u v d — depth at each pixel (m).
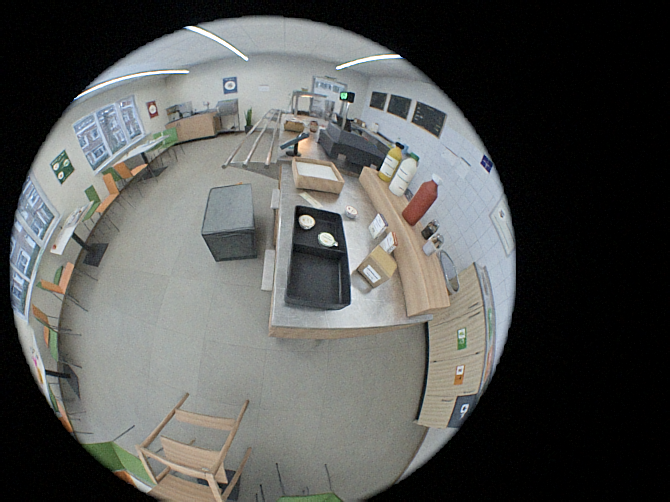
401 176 0.341
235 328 1.130
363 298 0.321
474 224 0.447
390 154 0.352
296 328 0.317
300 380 0.937
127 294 1.228
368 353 0.991
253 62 1.335
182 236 1.554
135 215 1.806
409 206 0.309
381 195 0.425
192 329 1.114
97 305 1.134
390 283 0.337
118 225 1.740
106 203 1.360
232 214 1.104
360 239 0.404
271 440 0.681
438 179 0.170
